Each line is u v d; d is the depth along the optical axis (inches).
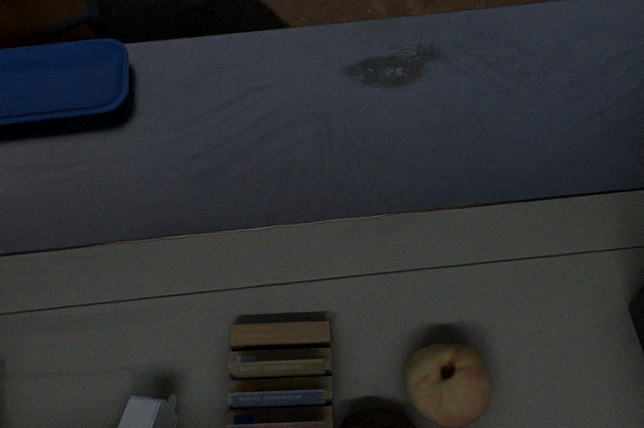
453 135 37.24
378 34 40.86
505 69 39.25
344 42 40.66
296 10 91.09
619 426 29.78
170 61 40.45
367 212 35.18
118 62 40.04
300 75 39.60
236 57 40.42
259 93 39.09
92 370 31.79
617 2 41.32
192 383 31.32
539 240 34.08
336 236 34.59
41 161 37.41
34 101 39.18
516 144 36.81
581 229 34.28
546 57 39.55
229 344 32.12
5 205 36.17
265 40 40.96
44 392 31.40
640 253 33.56
